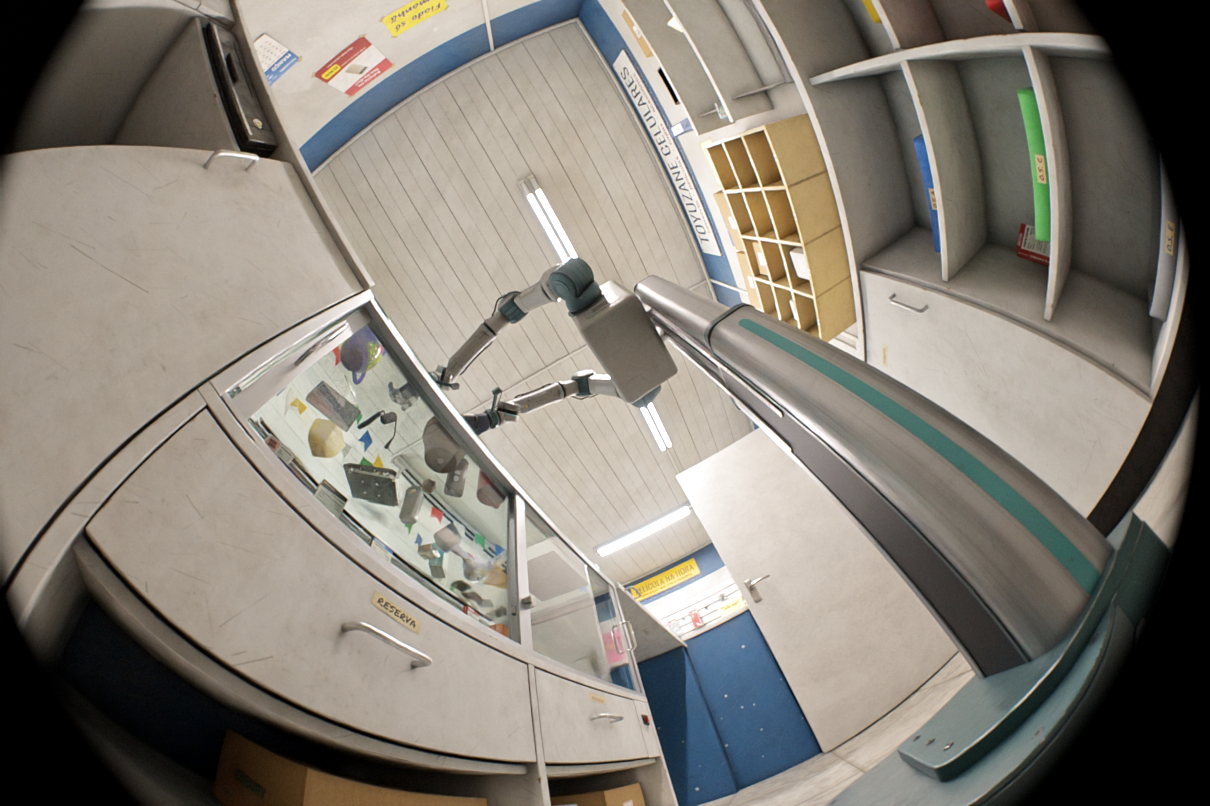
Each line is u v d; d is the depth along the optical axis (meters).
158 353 0.152
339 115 1.358
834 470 0.326
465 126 1.857
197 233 0.218
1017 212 0.299
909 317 0.575
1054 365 0.203
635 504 3.385
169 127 0.228
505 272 2.307
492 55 1.664
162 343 0.158
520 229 2.206
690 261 2.470
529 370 2.623
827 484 0.365
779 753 0.773
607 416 2.894
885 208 0.628
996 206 0.356
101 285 0.088
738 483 2.148
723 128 1.305
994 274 0.364
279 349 0.322
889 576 1.097
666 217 2.313
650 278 0.955
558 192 2.143
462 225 2.130
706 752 0.910
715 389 2.966
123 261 0.113
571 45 1.706
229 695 0.103
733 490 2.123
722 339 0.524
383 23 0.866
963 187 0.362
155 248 0.155
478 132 1.890
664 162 2.085
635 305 0.811
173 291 0.179
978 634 0.099
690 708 1.157
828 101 0.506
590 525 3.410
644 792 0.435
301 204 0.457
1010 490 0.113
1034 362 0.251
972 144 0.321
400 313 2.288
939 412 0.207
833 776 0.319
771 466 2.110
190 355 0.190
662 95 1.549
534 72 1.766
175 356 0.172
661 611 3.442
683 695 1.237
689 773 0.840
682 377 2.859
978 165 0.343
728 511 2.011
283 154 0.439
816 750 0.687
